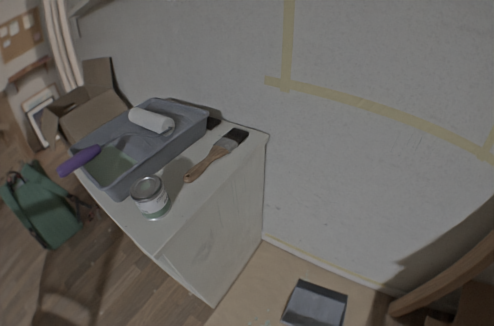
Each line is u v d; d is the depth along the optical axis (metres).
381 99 0.372
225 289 0.778
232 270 0.761
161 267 0.809
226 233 0.578
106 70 0.845
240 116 0.617
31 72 1.288
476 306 0.334
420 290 0.517
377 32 0.299
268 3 0.370
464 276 0.335
